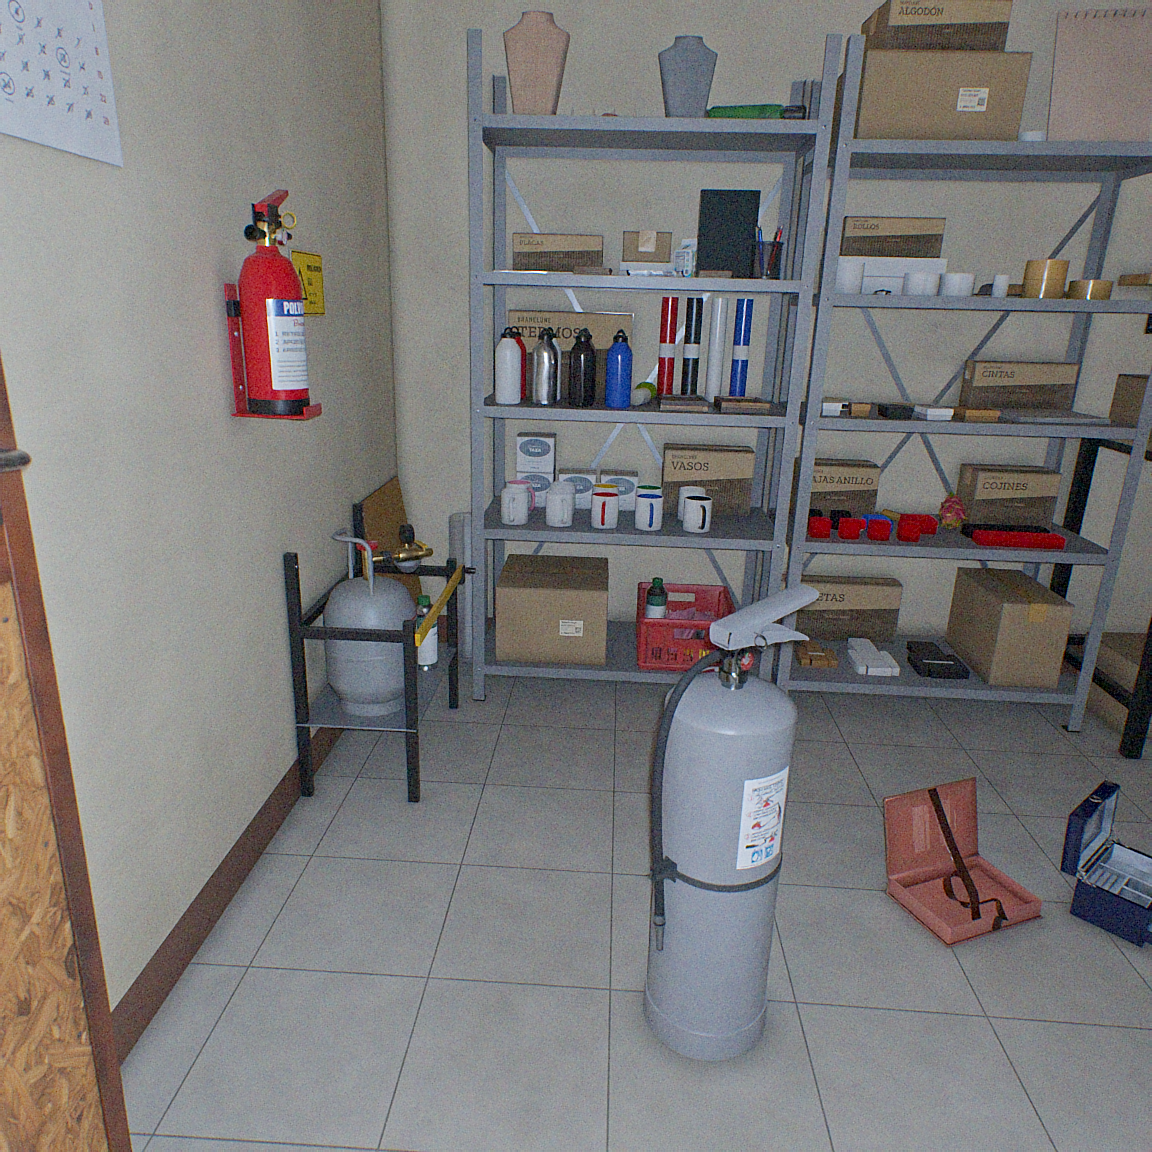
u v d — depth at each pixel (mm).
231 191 1605
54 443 1133
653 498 2548
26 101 1053
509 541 2954
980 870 1892
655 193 2597
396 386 2815
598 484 2670
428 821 2022
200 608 1552
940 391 2724
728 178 2573
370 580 1995
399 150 2601
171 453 1428
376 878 1818
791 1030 1468
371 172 2466
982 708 2699
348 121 2249
